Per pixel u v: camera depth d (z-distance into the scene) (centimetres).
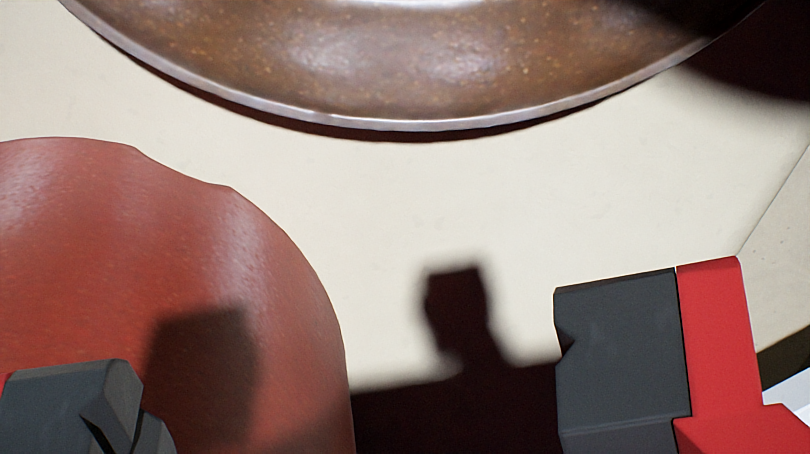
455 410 36.5
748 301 99.1
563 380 11.2
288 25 29.6
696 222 33.7
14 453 12.1
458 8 29.9
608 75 28.7
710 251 34.1
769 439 10.2
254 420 26.4
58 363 24.7
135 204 30.0
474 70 29.5
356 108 29.0
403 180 33.0
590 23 29.3
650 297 11.6
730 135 32.5
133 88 31.7
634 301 11.6
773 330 100.4
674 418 10.7
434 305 34.8
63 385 12.5
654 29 28.7
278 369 28.5
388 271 34.3
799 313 99.7
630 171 32.9
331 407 30.1
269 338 29.0
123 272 27.7
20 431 12.2
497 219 33.6
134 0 28.4
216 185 32.4
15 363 24.4
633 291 11.7
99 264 27.7
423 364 35.7
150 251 28.7
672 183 33.1
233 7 29.3
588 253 34.1
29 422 12.3
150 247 28.8
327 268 34.2
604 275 34.4
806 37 31.2
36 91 31.7
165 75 31.6
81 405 12.3
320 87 29.2
